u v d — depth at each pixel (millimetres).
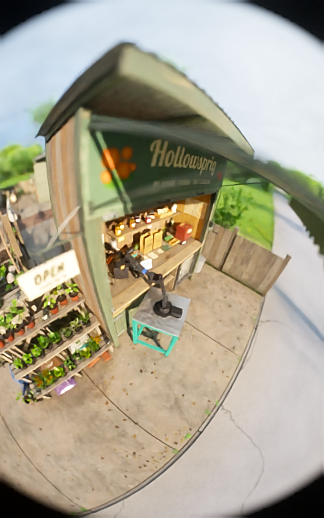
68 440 647
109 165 613
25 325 948
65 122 502
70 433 732
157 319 1422
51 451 431
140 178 799
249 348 1829
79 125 414
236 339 1963
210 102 420
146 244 1930
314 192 150
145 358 1695
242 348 1836
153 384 1429
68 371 1170
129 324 1851
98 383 1339
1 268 1753
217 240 2974
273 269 2374
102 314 1267
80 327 1324
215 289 2787
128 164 687
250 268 2708
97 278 950
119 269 1380
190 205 2258
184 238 2329
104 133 496
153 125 282
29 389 985
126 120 509
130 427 963
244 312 2380
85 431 811
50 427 702
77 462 428
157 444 810
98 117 416
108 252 1881
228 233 2750
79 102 356
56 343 1129
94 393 1227
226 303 2530
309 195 159
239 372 1540
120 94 399
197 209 2211
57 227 1156
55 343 1130
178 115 680
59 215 1001
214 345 1892
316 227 443
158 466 558
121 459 600
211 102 424
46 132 646
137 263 1247
